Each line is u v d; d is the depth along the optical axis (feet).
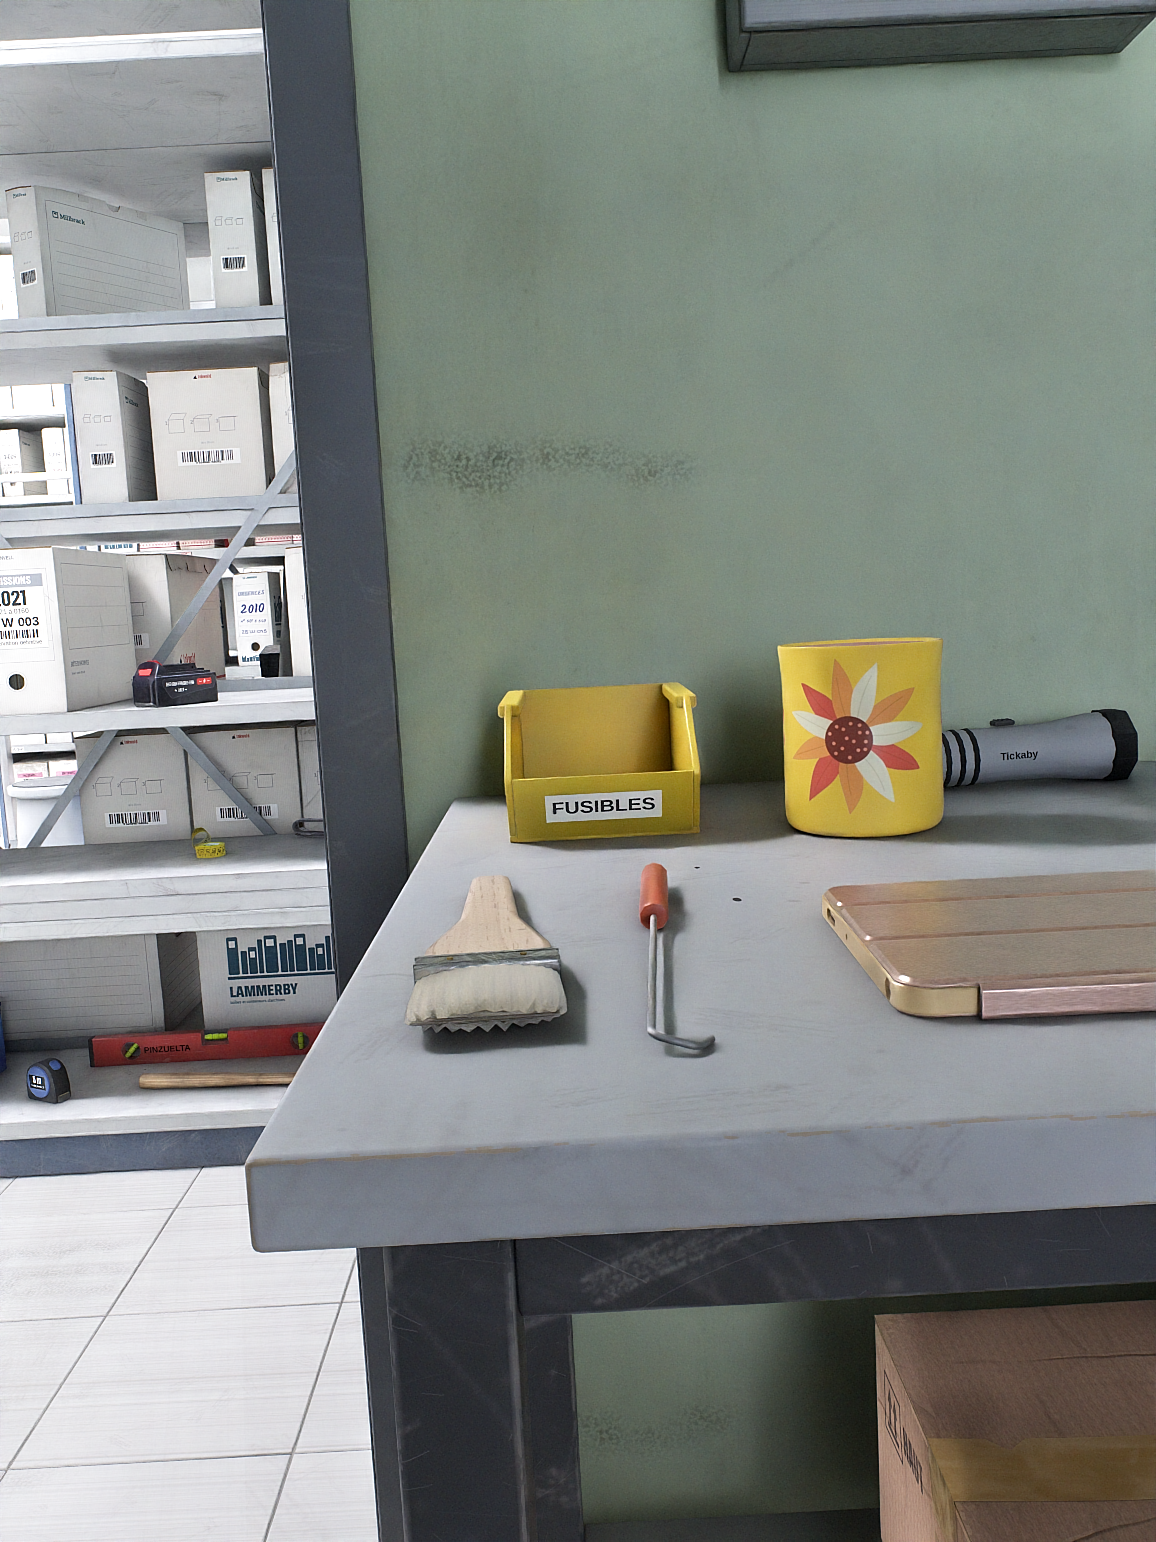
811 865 2.059
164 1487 4.445
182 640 8.030
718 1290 1.190
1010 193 2.889
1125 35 2.759
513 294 2.902
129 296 8.135
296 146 2.823
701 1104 1.117
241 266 7.606
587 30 2.838
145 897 6.796
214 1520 4.269
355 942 3.035
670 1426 3.229
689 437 2.944
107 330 7.593
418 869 2.190
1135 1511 2.062
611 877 2.047
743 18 2.625
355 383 2.884
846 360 2.928
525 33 2.837
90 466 7.731
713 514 2.965
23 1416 4.890
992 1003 1.286
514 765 2.438
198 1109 6.973
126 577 7.689
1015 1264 1.190
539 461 2.946
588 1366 3.208
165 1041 7.719
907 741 2.221
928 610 2.997
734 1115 1.089
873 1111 1.083
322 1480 4.438
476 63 2.843
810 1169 1.057
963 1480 2.137
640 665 3.004
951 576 2.988
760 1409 3.227
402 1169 1.052
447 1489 1.183
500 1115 1.115
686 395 2.933
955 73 2.858
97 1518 4.307
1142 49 2.856
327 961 8.144
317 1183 1.053
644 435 2.942
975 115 2.869
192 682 6.867
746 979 1.470
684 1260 1.186
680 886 1.958
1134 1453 2.196
